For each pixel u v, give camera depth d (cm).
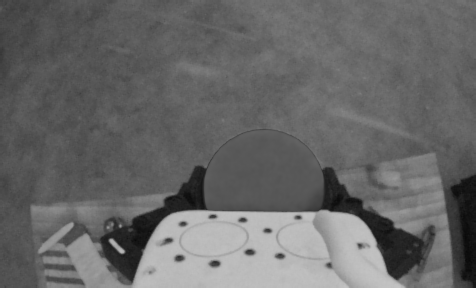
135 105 153.4
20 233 135.9
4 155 149.0
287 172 20.1
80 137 149.9
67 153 147.8
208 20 165.9
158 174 143.3
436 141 142.5
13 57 168.5
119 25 168.4
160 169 143.9
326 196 19.5
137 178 143.0
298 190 19.9
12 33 175.1
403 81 152.1
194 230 13.5
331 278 10.2
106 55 162.9
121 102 154.2
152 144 147.4
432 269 53.8
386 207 58.2
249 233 13.1
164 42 163.1
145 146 147.2
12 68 165.9
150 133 149.0
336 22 163.0
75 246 56.7
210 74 156.4
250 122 148.6
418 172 59.8
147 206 60.0
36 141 150.4
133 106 153.3
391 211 57.9
